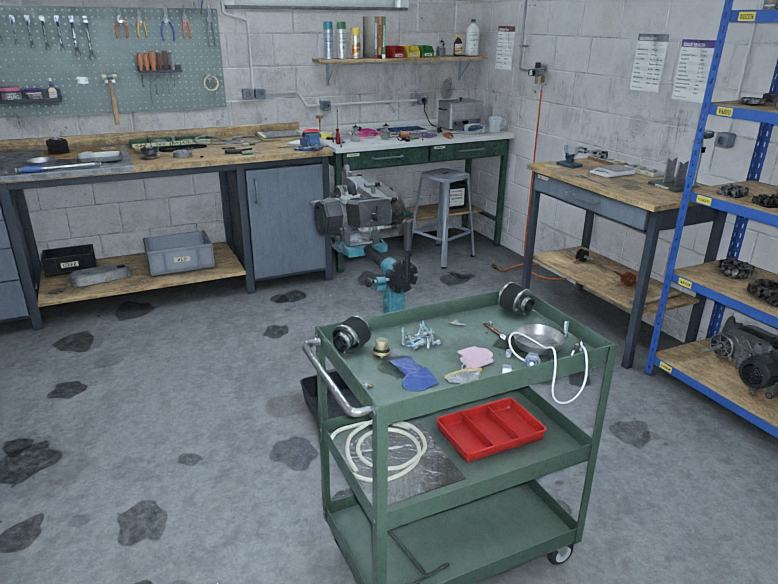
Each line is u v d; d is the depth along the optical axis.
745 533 2.211
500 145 4.556
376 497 1.545
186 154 3.618
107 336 3.523
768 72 2.816
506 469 1.812
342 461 1.787
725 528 2.231
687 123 3.237
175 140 4.078
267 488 2.400
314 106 4.426
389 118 4.723
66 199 3.991
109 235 4.185
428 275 4.377
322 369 1.620
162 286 3.807
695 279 2.856
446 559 1.929
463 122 4.660
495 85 4.696
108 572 2.040
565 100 4.033
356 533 2.023
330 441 1.871
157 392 3.005
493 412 2.013
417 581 1.843
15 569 2.051
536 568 2.062
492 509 2.125
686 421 2.816
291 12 4.143
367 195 2.383
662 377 3.157
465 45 4.761
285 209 3.935
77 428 2.743
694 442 2.678
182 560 2.084
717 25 3.000
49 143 3.631
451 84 4.842
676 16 3.195
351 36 4.230
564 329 1.846
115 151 3.587
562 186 3.408
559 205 4.256
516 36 4.378
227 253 4.295
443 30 4.639
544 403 2.060
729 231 3.120
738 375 2.956
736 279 2.859
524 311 1.951
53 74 3.687
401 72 4.624
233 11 3.990
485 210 5.104
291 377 3.134
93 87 3.798
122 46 3.781
